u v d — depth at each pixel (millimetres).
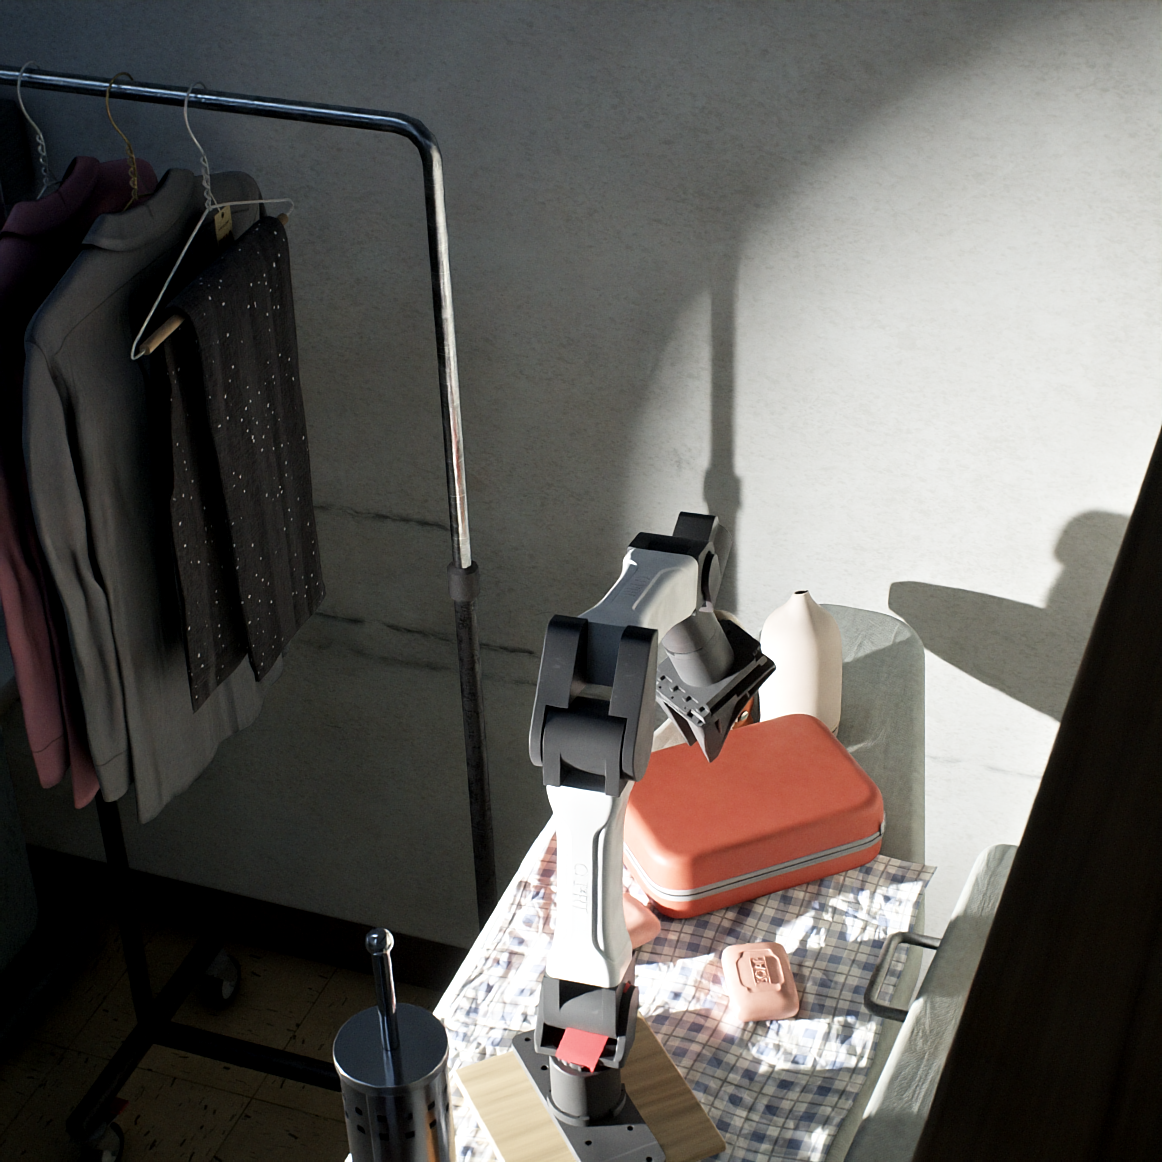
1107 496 2708
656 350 2819
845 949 2311
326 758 3390
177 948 3668
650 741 1982
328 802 3438
